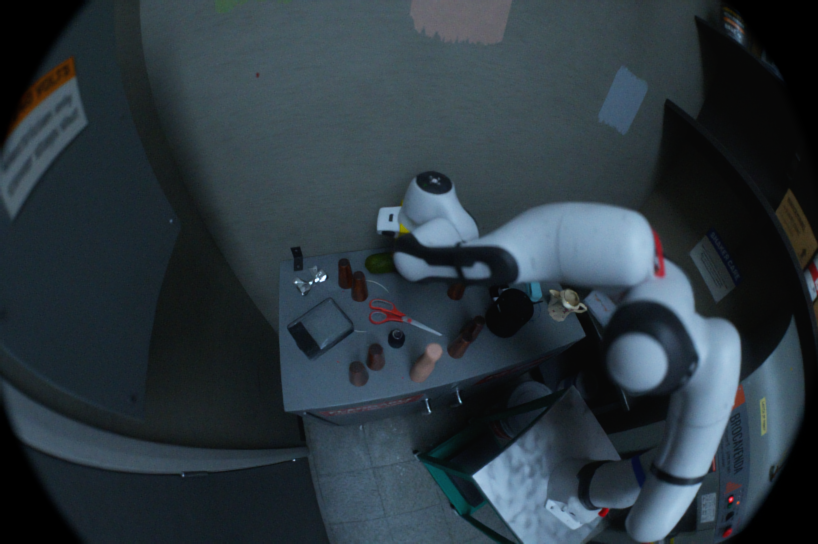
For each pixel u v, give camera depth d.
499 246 0.325
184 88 0.296
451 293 0.758
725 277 0.556
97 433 0.112
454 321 0.731
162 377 0.318
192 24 0.198
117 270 0.183
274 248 0.737
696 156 0.603
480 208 0.812
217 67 0.297
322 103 0.440
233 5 0.208
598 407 0.881
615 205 0.964
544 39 0.371
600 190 0.853
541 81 0.467
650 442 0.518
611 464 0.329
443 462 0.724
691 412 0.144
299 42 0.321
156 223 0.271
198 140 0.400
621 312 0.204
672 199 0.815
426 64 0.415
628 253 0.209
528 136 0.606
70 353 0.087
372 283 0.773
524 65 0.431
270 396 0.893
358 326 0.690
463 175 0.686
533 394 1.141
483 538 0.925
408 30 0.348
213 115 0.373
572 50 0.388
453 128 0.557
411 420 1.342
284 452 0.809
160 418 0.272
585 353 1.403
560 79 0.461
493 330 0.710
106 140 0.134
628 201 0.959
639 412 0.731
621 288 0.242
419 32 0.354
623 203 0.964
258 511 0.451
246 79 0.343
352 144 0.538
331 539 0.870
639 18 0.249
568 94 0.498
